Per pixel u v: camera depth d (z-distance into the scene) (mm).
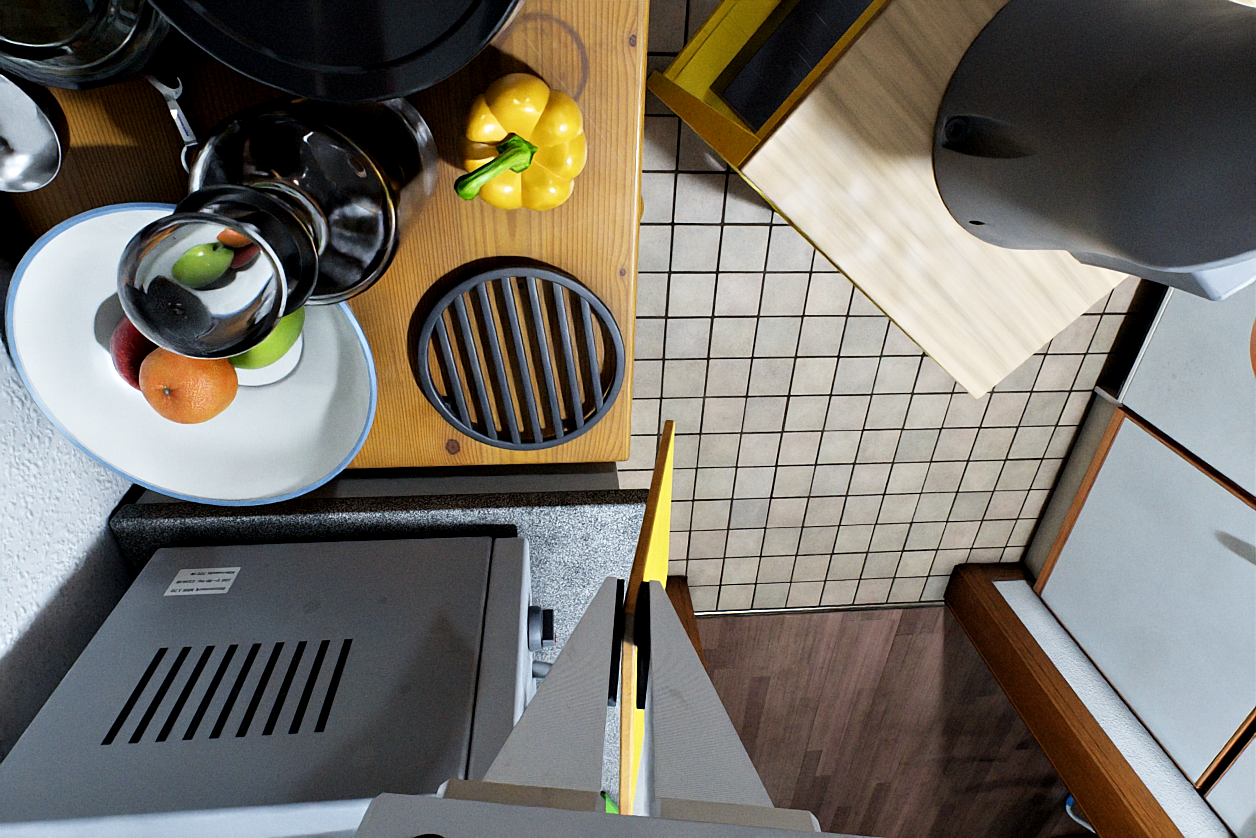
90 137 485
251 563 591
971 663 2270
